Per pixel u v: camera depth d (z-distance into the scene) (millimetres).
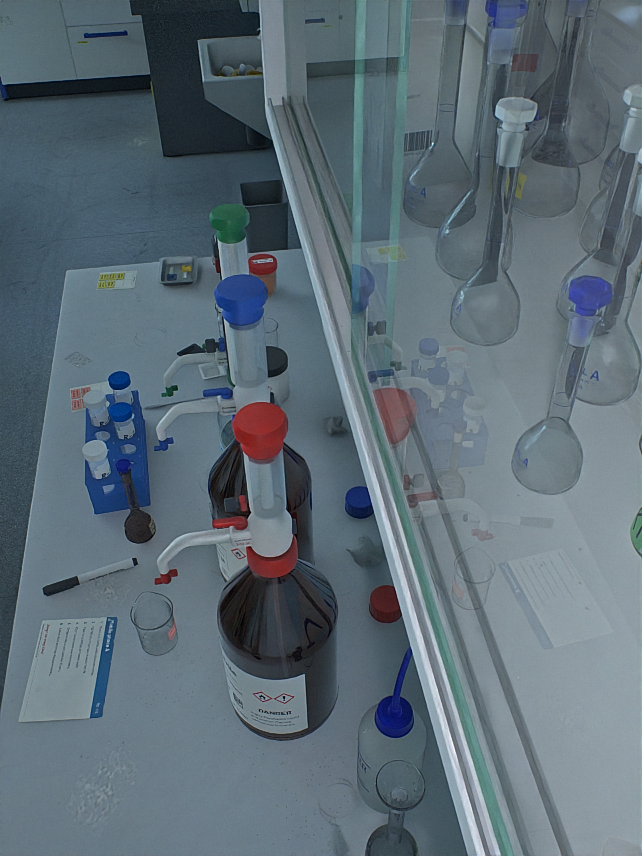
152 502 1253
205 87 2775
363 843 877
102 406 1263
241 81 2780
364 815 898
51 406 1428
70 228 3736
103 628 1084
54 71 4823
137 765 945
